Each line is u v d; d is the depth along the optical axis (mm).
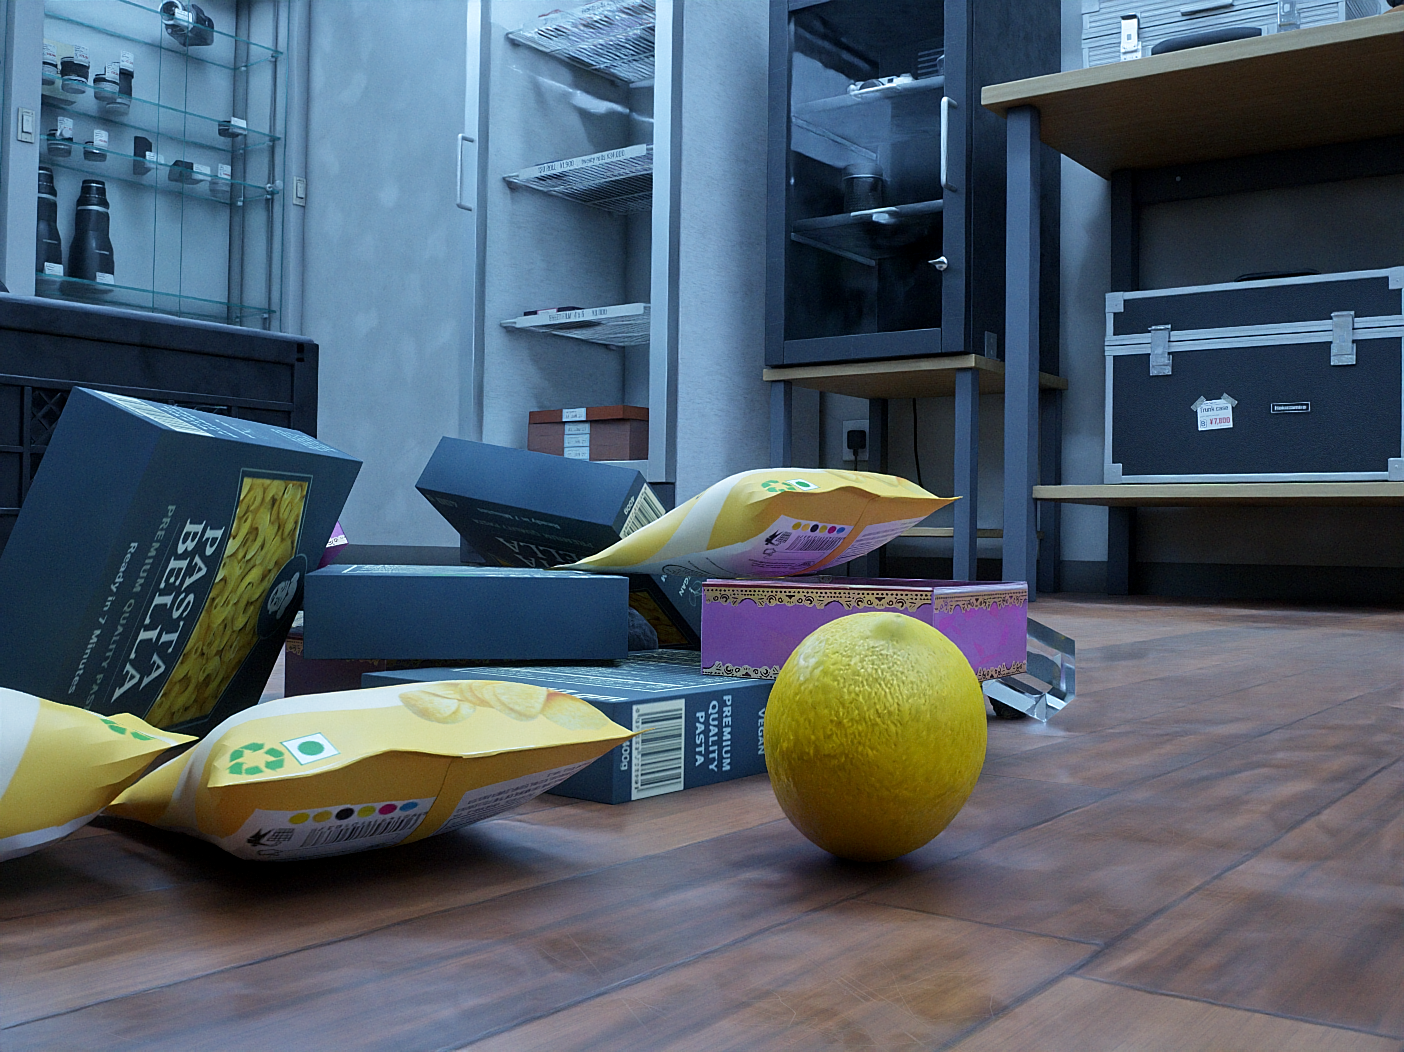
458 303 3628
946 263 2283
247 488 527
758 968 292
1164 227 2520
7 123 3328
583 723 382
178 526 485
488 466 761
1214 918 334
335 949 300
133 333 1339
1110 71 2024
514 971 287
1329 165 2302
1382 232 2296
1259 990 279
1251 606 2097
